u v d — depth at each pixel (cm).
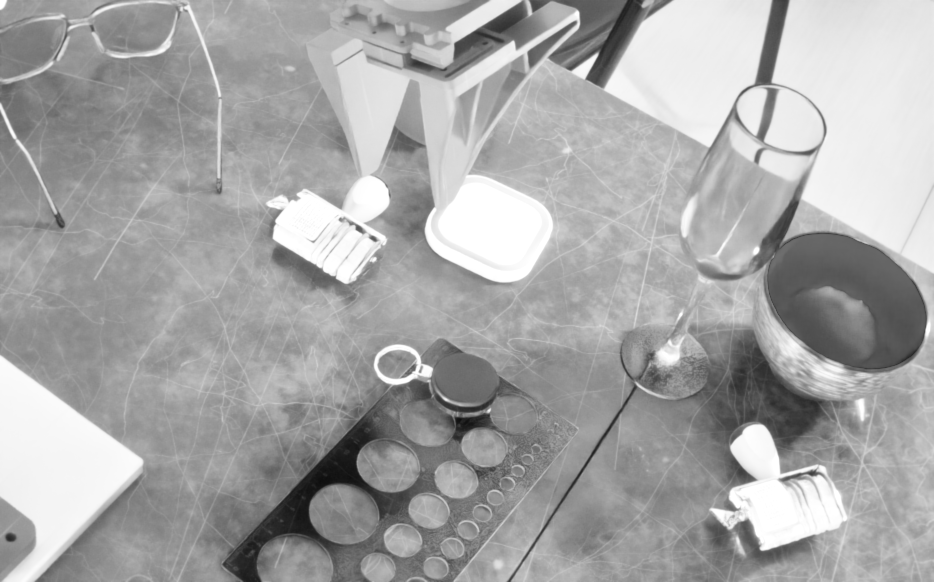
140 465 86.9
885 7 275.0
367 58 81.6
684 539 92.0
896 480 97.7
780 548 92.8
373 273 100.3
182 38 110.4
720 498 94.4
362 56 85.2
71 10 110.2
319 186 104.0
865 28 269.8
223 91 107.9
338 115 86.2
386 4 81.9
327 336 96.5
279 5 114.5
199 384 92.4
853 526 94.8
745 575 91.2
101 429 89.2
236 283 97.7
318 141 106.6
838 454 98.2
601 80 174.6
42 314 93.4
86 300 94.6
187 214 100.4
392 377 95.5
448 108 79.1
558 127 111.9
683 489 94.3
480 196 104.8
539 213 104.8
